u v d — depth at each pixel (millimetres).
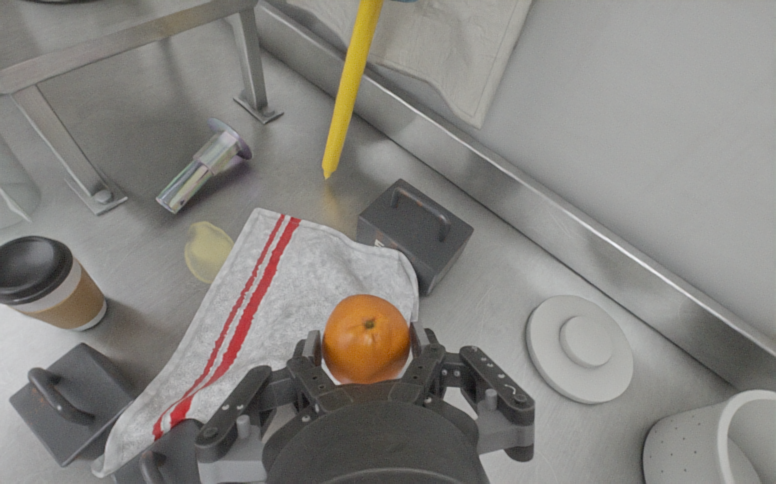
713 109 356
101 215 475
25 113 375
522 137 508
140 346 398
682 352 490
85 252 445
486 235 548
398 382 163
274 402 192
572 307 487
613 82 398
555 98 448
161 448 316
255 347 396
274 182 544
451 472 97
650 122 397
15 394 320
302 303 427
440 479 93
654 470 388
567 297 494
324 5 503
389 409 116
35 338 387
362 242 491
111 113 570
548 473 390
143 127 564
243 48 528
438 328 459
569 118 451
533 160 517
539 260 537
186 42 690
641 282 473
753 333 425
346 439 104
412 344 243
